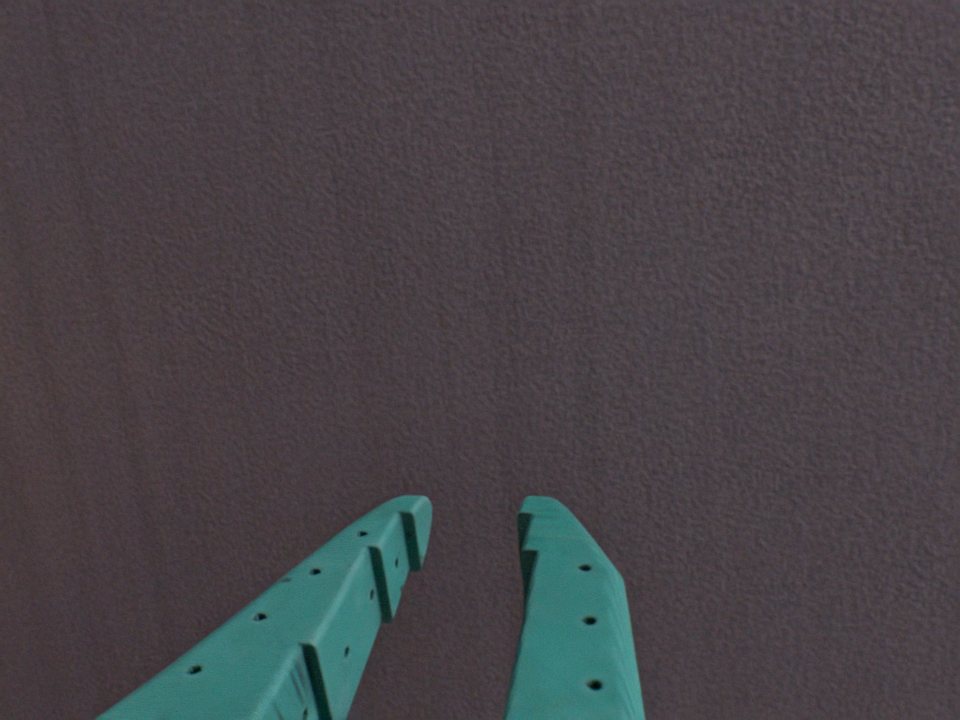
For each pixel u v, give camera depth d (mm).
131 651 195
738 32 136
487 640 173
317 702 93
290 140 157
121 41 160
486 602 171
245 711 79
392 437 167
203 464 179
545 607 92
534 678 81
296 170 158
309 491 174
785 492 152
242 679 84
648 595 163
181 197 165
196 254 167
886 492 148
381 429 167
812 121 137
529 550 103
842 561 152
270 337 168
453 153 151
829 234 140
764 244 143
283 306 166
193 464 179
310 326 165
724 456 153
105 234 171
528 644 86
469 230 154
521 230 151
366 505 172
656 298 149
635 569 162
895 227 137
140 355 176
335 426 169
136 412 179
